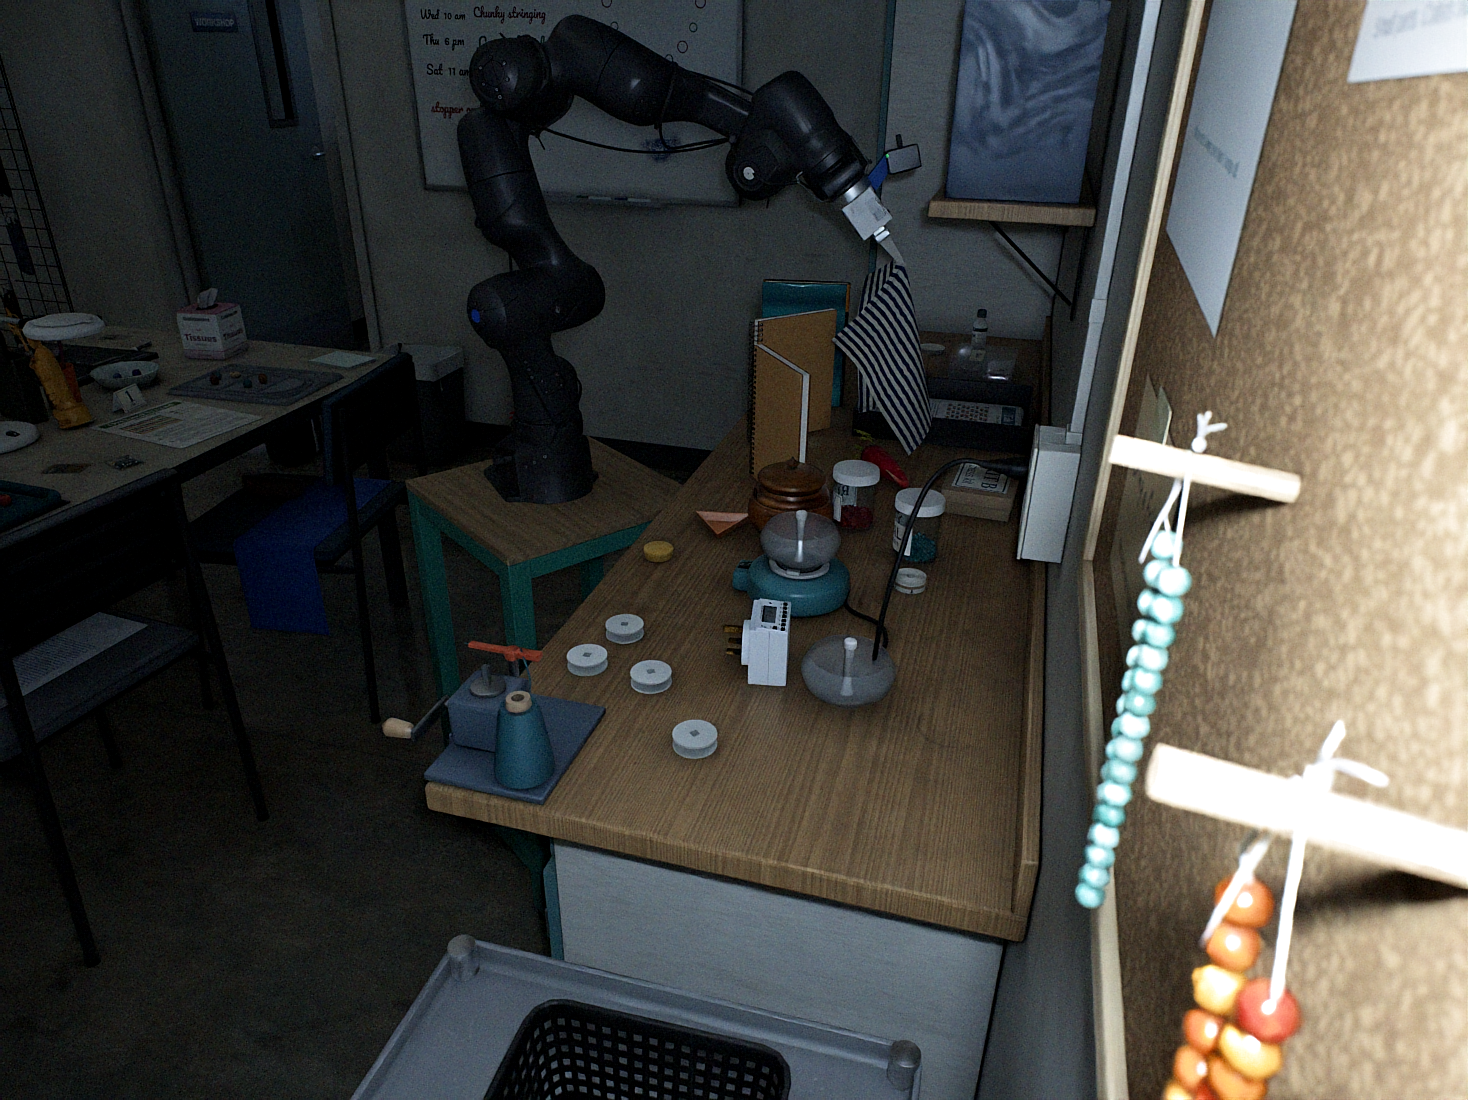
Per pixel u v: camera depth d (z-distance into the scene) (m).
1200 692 0.285
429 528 1.835
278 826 2.131
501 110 1.469
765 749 0.994
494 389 4.006
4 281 4.464
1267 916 0.140
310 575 2.291
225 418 2.227
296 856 2.054
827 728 1.026
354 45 3.549
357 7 3.486
